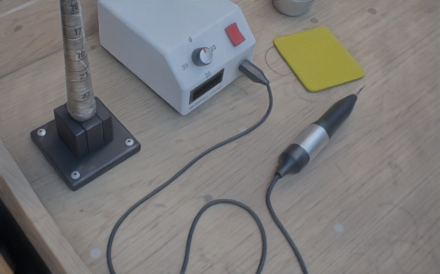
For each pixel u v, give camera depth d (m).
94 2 0.659
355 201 0.558
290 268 0.509
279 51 0.685
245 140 0.599
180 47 0.577
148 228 0.527
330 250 0.523
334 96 0.647
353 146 0.602
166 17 0.603
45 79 0.640
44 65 0.654
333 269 0.511
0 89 0.627
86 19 0.667
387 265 0.516
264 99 0.638
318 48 0.690
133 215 0.535
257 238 0.527
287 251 0.520
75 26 0.456
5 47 0.612
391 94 0.653
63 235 0.488
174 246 0.517
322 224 0.540
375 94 0.652
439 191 0.571
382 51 0.699
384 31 0.724
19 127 0.595
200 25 0.598
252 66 0.621
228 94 0.640
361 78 0.667
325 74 0.662
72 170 0.550
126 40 0.613
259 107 0.630
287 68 0.672
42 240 0.490
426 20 0.742
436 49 0.707
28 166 0.564
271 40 0.701
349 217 0.546
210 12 0.612
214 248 0.518
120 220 0.527
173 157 0.580
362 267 0.514
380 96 0.651
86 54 0.486
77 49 0.473
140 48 0.599
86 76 0.500
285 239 0.528
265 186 0.564
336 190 0.565
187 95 0.585
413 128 0.622
